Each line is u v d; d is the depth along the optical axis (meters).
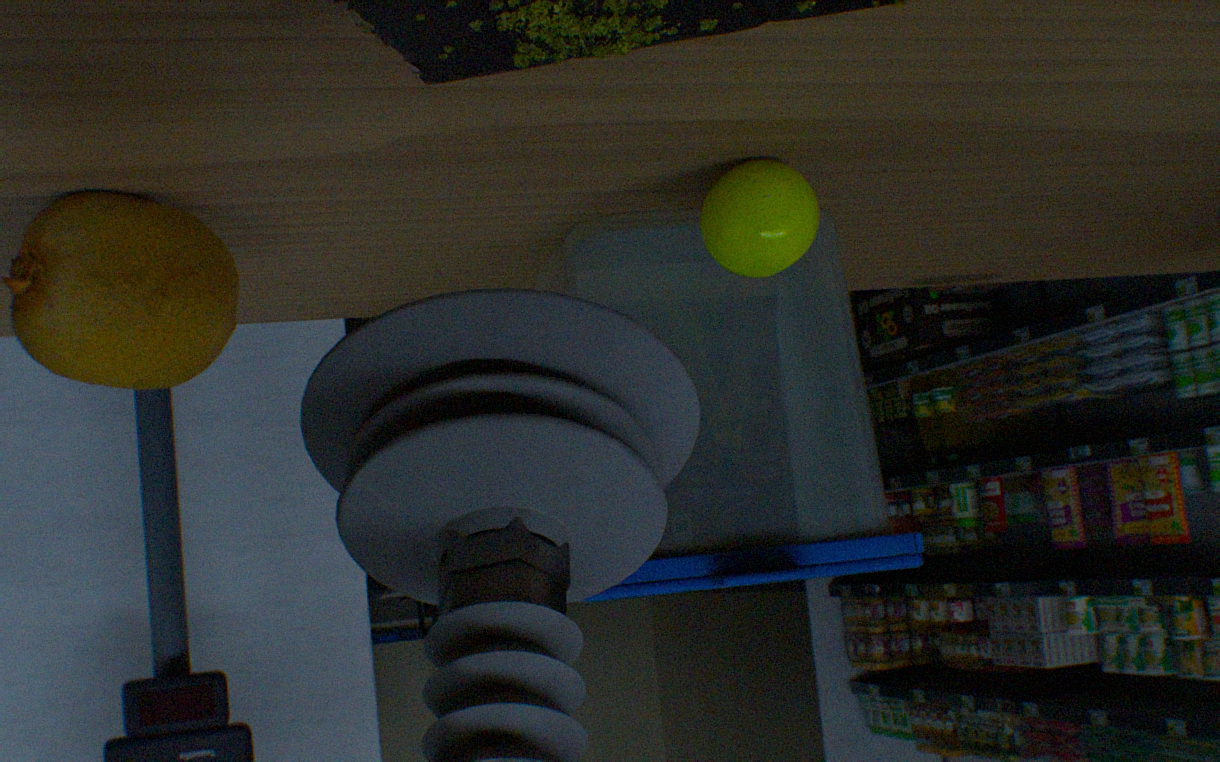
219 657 2.095
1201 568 4.230
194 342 0.386
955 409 4.780
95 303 0.368
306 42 0.295
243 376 2.153
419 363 0.167
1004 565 5.179
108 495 2.084
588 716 8.774
